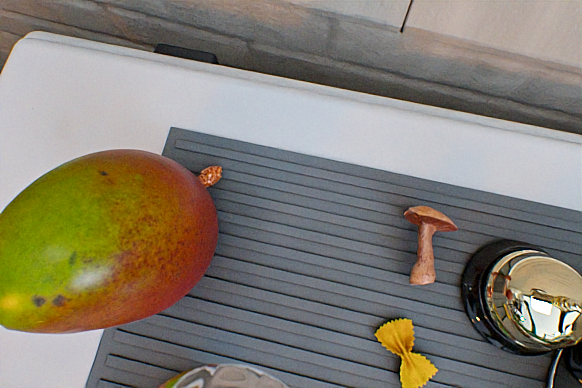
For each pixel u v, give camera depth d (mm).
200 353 239
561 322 198
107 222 142
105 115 289
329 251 256
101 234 139
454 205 261
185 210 174
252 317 244
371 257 254
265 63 468
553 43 314
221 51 472
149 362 239
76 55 303
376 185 266
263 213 264
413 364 231
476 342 238
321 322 244
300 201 265
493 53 334
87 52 305
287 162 272
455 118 312
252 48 443
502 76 365
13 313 130
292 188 266
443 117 294
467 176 272
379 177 269
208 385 57
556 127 431
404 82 424
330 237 257
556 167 272
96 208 141
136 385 236
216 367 62
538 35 313
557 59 321
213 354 239
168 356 240
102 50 334
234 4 370
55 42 313
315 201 265
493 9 309
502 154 276
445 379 234
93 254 136
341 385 234
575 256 253
